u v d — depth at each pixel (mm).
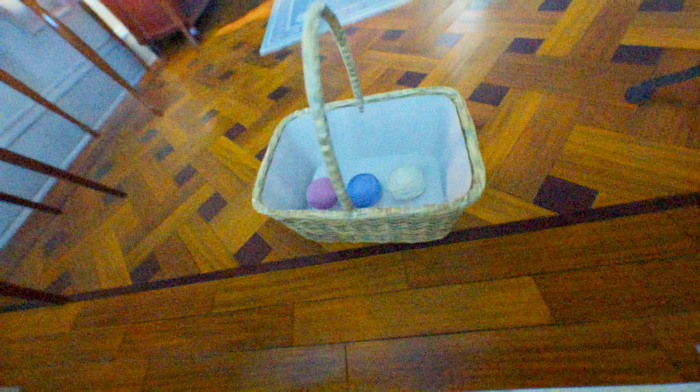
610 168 409
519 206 418
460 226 428
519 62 614
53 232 801
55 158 1038
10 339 589
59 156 1053
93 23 1325
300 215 337
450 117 402
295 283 458
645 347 287
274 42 1159
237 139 793
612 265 338
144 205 738
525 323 330
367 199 447
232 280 501
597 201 387
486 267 381
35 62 1053
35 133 993
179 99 1124
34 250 775
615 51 545
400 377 336
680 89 451
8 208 881
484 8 802
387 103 441
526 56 618
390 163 537
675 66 481
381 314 387
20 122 960
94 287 605
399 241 428
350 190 460
